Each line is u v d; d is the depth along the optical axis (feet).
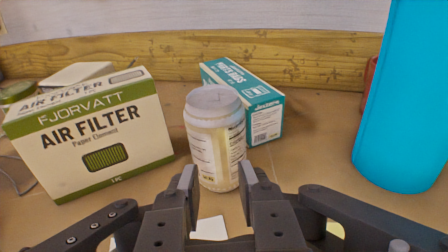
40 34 2.119
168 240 0.199
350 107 1.426
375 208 0.249
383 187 0.920
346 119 1.329
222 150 0.814
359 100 1.484
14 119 0.751
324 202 0.274
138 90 0.905
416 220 0.793
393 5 0.674
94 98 0.841
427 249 0.176
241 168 0.413
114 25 1.852
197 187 0.436
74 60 2.109
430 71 0.626
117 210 0.288
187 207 0.332
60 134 0.843
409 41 0.643
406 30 0.641
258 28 1.549
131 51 1.881
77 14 1.879
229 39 1.604
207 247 0.217
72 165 0.925
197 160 0.880
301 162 1.087
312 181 0.992
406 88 0.702
